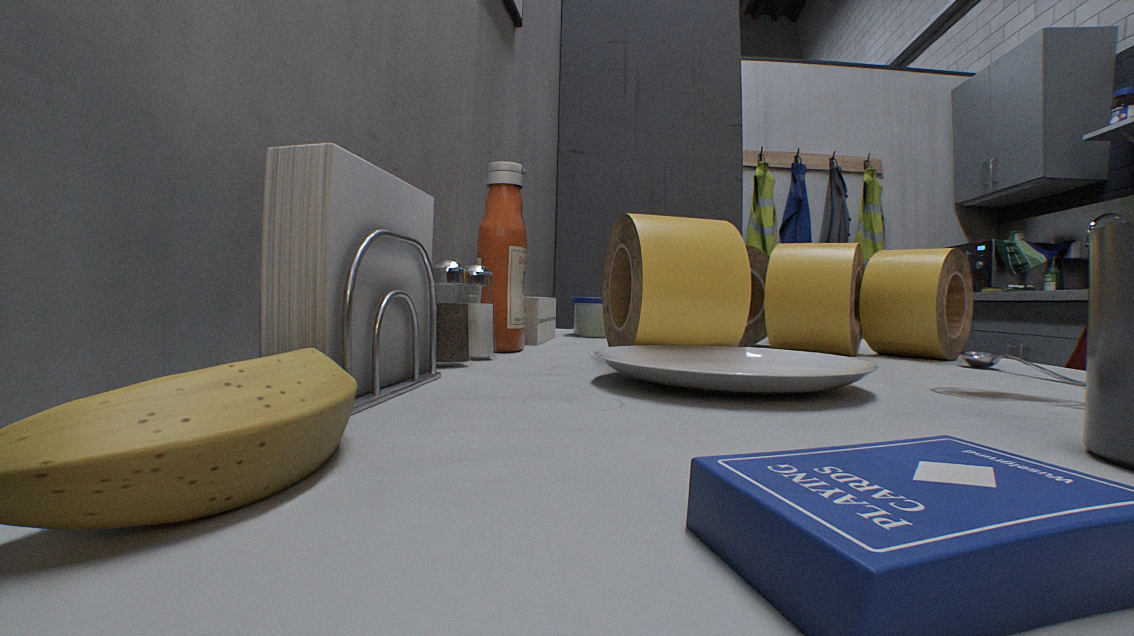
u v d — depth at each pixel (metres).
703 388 0.321
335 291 0.254
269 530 0.124
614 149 1.474
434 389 0.342
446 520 0.139
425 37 0.563
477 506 0.150
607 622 0.094
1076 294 1.712
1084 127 2.148
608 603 0.100
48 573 0.093
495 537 0.130
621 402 0.316
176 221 0.258
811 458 0.134
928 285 0.580
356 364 0.279
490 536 0.130
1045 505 0.093
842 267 0.593
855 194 3.105
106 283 0.218
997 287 2.369
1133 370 0.170
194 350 0.275
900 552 0.078
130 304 0.232
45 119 0.186
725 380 0.303
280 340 0.250
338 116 0.409
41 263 0.188
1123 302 0.173
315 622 0.088
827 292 0.596
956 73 2.958
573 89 1.480
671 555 0.122
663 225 0.486
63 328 0.198
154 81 0.234
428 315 0.387
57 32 0.188
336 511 0.139
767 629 0.090
